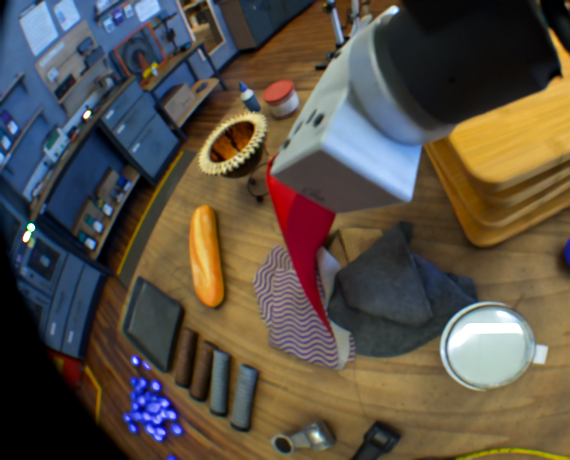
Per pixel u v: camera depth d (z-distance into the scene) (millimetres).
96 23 847
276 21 3329
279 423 183
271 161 207
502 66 80
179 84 1911
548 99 316
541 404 223
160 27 1668
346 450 171
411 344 306
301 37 3208
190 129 1975
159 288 295
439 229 451
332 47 2865
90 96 891
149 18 1490
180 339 235
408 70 91
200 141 1841
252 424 166
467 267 398
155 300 270
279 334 282
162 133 1544
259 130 419
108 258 841
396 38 92
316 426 178
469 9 75
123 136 1104
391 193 106
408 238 435
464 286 368
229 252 395
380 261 372
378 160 103
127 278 806
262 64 2764
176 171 1575
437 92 92
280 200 197
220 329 279
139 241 1049
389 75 100
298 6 3833
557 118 291
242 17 2663
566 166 314
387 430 190
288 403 214
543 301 344
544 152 257
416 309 314
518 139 271
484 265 399
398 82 103
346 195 116
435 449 183
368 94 99
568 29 65
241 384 200
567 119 289
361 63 99
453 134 281
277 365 259
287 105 664
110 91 1035
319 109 112
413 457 172
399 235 415
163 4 1631
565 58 388
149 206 1289
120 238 1010
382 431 186
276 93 651
